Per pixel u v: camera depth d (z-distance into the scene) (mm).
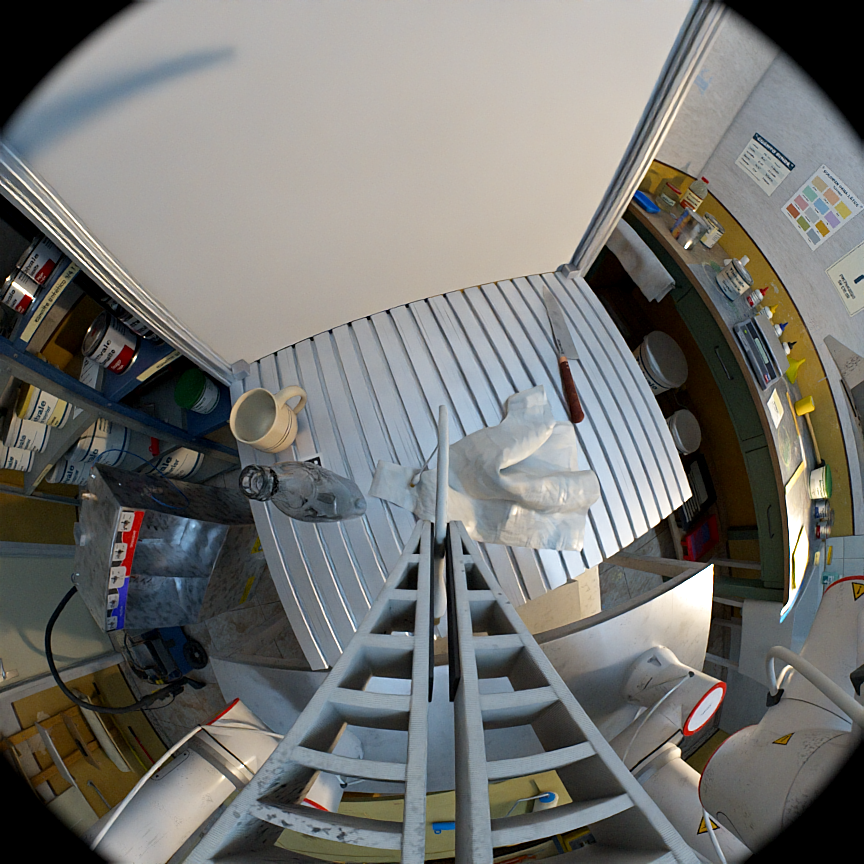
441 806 346
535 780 365
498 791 362
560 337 537
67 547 865
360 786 324
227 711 237
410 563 75
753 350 485
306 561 453
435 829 287
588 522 463
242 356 494
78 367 442
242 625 1102
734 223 516
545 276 584
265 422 487
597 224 436
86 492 414
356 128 194
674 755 142
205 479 1159
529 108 192
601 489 481
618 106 158
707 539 1043
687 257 595
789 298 421
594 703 381
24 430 268
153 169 111
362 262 411
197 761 129
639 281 792
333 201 286
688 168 507
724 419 1046
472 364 526
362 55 97
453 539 84
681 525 1070
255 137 154
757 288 579
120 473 543
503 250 482
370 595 445
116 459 713
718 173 415
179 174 141
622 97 138
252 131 144
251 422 457
